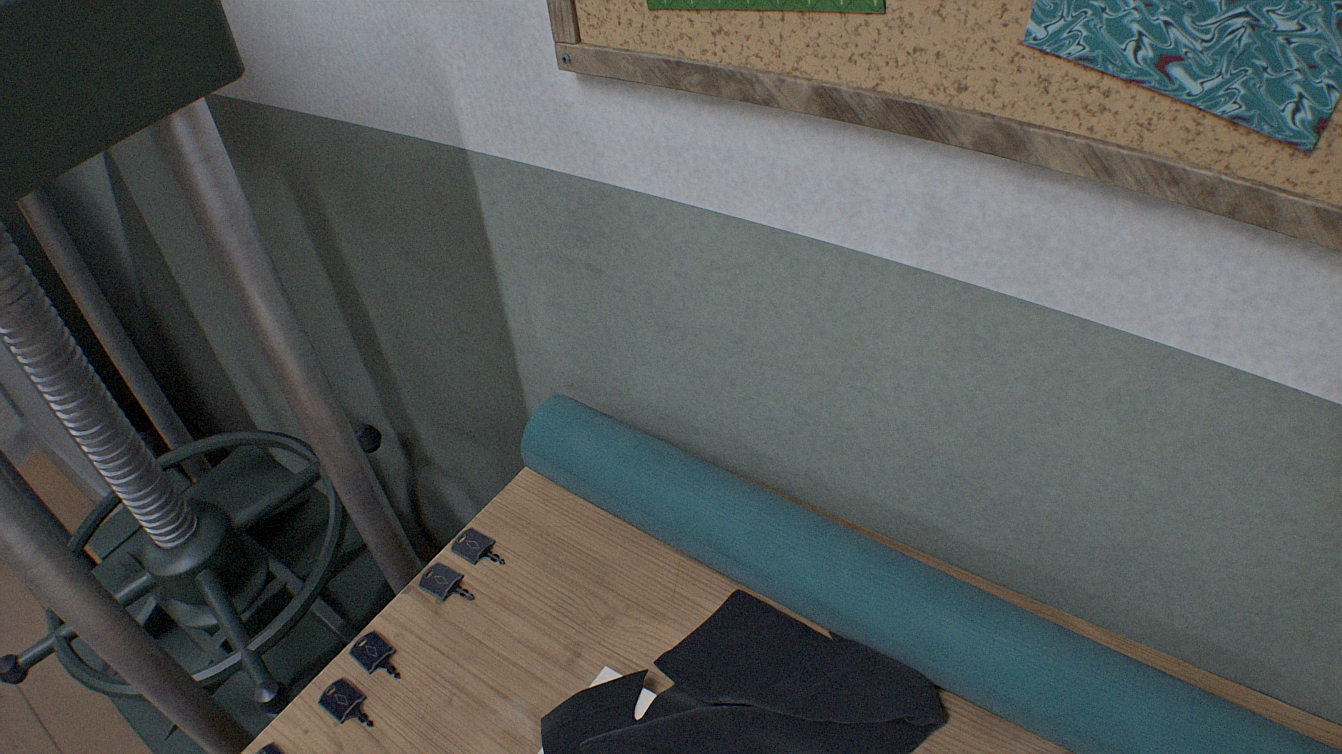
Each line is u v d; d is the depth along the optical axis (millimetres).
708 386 732
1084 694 503
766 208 569
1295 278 377
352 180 875
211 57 488
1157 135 372
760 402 703
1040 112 403
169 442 1305
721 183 579
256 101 896
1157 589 562
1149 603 575
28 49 391
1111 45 357
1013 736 558
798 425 693
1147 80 356
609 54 540
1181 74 344
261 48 821
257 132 940
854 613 588
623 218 661
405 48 685
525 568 718
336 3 701
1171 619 570
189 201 562
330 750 599
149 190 1307
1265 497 462
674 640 651
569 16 539
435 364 1029
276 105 874
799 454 716
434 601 699
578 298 764
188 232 1305
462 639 668
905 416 613
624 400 825
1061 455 546
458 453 1163
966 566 675
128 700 1020
